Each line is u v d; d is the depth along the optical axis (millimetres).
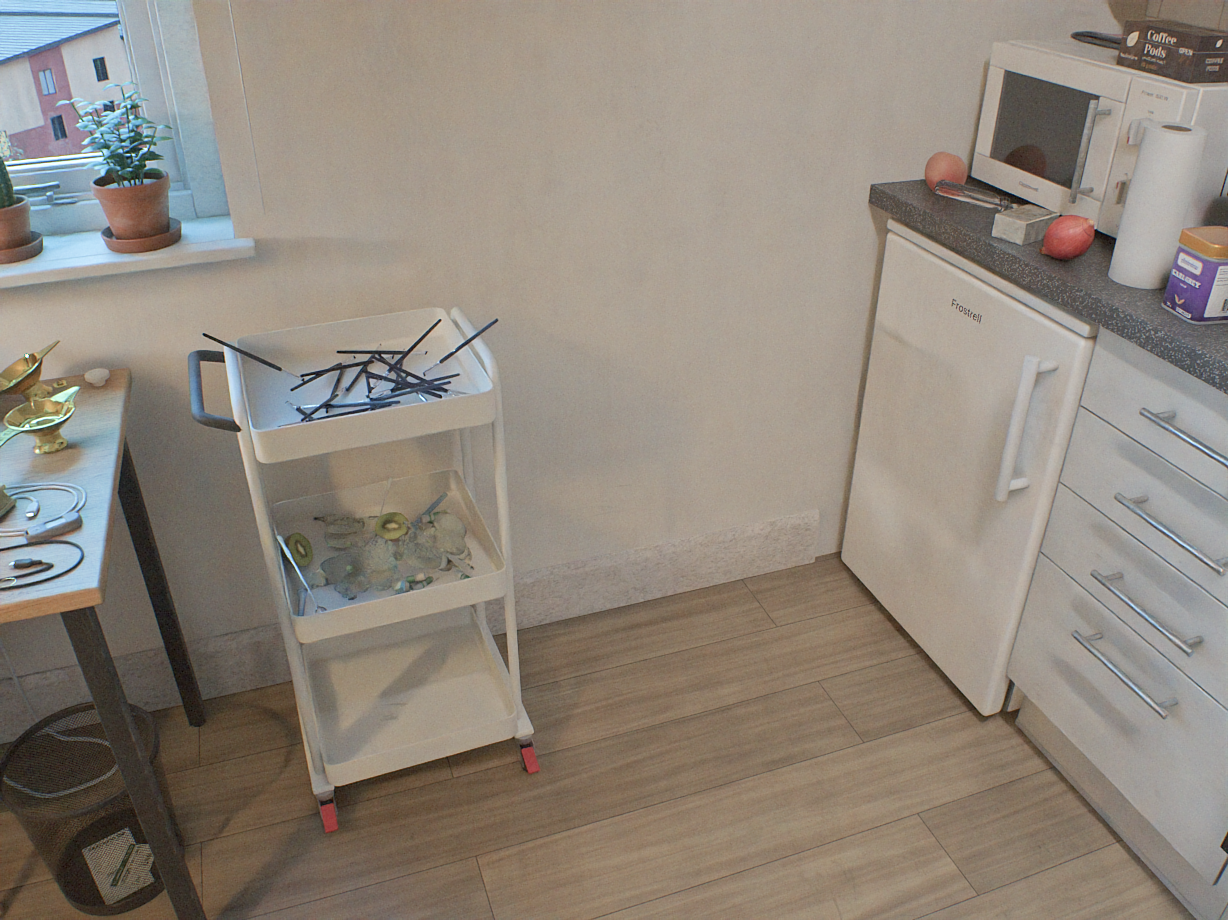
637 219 1823
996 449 1741
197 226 1648
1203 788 1439
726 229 1895
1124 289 1484
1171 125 1422
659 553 2217
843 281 2047
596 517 2128
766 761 1866
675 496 2174
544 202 1746
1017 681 1818
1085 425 1549
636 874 1655
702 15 1677
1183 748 1465
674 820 1750
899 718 1960
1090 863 1666
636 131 1739
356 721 1825
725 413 2110
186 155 1632
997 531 1777
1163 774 1511
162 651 1913
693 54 1706
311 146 1568
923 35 1834
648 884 1638
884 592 2182
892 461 2062
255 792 1793
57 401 1397
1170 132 1378
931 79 1886
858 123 1879
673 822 1746
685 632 2179
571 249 1808
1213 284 1342
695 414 2084
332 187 1610
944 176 1852
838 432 2245
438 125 1619
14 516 1237
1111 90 1591
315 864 1664
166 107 1617
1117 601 1547
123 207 1501
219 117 1500
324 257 1661
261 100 1509
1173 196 1413
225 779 1817
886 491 2104
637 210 1814
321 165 1587
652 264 1878
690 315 1962
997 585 1803
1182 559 1411
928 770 1846
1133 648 1530
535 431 1971
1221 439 1314
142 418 1687
